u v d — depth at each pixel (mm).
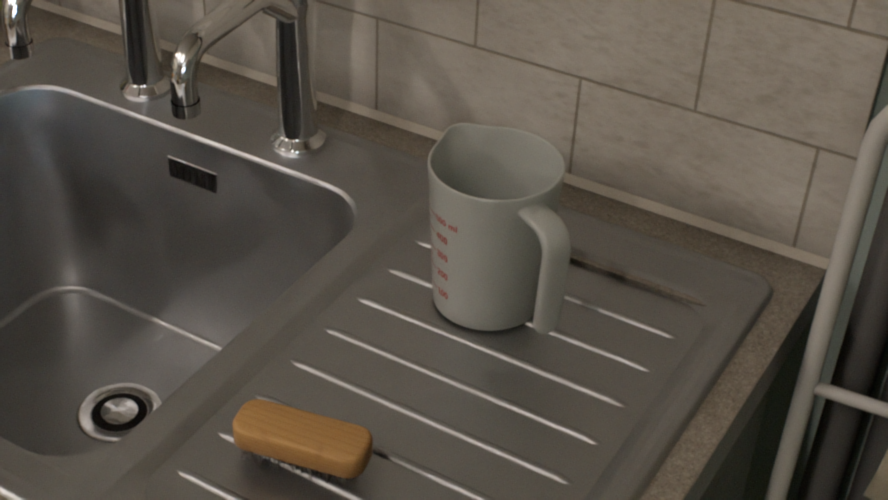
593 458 930
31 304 1439
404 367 1005
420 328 1040
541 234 936
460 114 1218
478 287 1004
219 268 1319
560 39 1117
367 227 1132
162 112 1281
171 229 1331
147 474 921
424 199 1164
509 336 1031
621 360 1006
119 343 1388
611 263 1091
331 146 1231
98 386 1338
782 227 1093
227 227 1283
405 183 1183
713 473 955
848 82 997
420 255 1112
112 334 1399
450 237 987
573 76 1129
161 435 943
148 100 1297
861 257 1079
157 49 1283
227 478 919
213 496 907
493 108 1194
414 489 909
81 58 1365
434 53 1198
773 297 1057
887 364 1118
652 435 937
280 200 1225
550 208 973
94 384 1340
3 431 1290
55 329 1407
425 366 1001
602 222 1131
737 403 964
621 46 1088
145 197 1329
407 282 1084
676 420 946
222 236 1293
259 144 1235
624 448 933
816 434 1153
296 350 1021
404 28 1202
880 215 1011
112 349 1381
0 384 1342
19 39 1135
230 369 996
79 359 1369
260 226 1256
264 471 924
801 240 1090
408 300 1066
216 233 1296
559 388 985
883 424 1100
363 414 966
